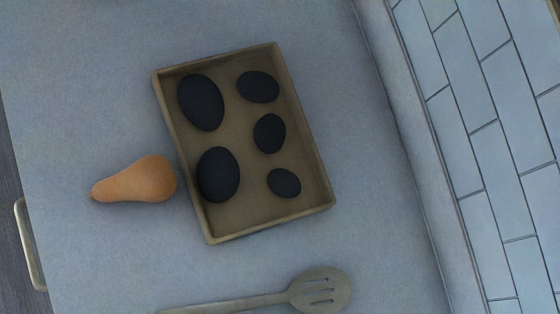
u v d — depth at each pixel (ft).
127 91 3.227
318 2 3.472
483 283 3.044
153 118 3.228
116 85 3.223
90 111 3.183
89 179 3.133
